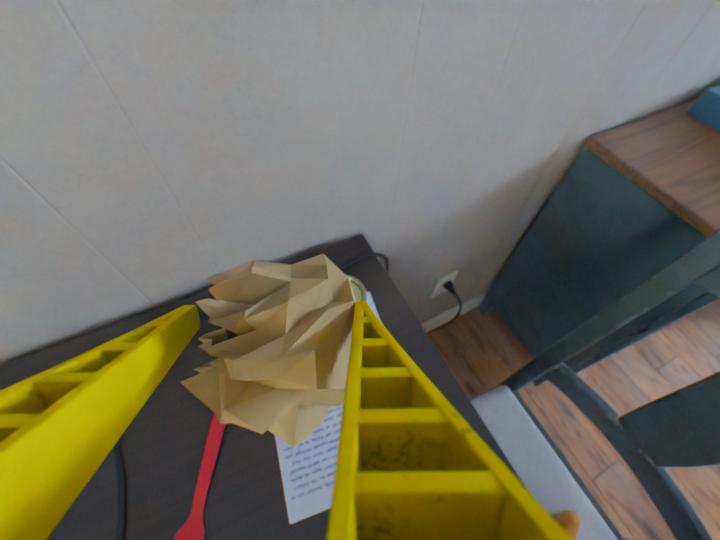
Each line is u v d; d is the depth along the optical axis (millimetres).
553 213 868
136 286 456
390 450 63
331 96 377
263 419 96
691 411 469
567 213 831
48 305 413
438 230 739
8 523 56
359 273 523
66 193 325
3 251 339
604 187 727
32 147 285
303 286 103
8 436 63
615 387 1215
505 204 797
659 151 688
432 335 1295
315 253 541
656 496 544
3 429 62
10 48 235
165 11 258
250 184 416
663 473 533
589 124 694
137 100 294
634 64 605
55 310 424
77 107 278
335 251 545
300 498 358
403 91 417
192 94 310
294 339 95
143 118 307
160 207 383
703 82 794
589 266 830
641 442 547
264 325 98
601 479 1050
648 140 709
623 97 675
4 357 443
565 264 892
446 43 394
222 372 94
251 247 503
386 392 76
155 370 95
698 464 479
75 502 348
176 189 375
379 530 51
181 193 382
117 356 89
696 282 408
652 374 1248
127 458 372
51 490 64
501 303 1204
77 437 70
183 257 456
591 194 759
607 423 588
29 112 266
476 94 479
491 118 534
